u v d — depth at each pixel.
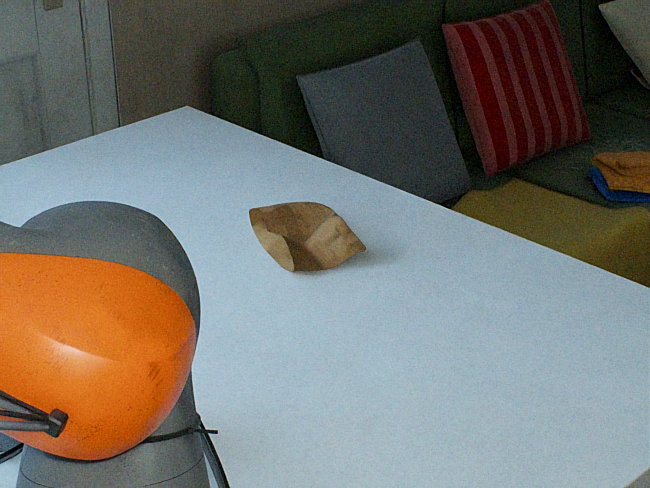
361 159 2.659
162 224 0.988
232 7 2.848
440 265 1.855
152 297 0.902
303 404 1.534
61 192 2.108
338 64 2.772
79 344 0.855
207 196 2.086
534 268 1.842
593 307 1.737
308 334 1.682
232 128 2.361
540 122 3.017
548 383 1.568
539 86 3.030
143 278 0.907
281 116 2.718
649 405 1.522
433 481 1.394
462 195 2.875
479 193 2.822
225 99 2.804
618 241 2.638
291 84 2.697
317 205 1.971
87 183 2.140
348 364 1.614
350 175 2.156
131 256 0.914
